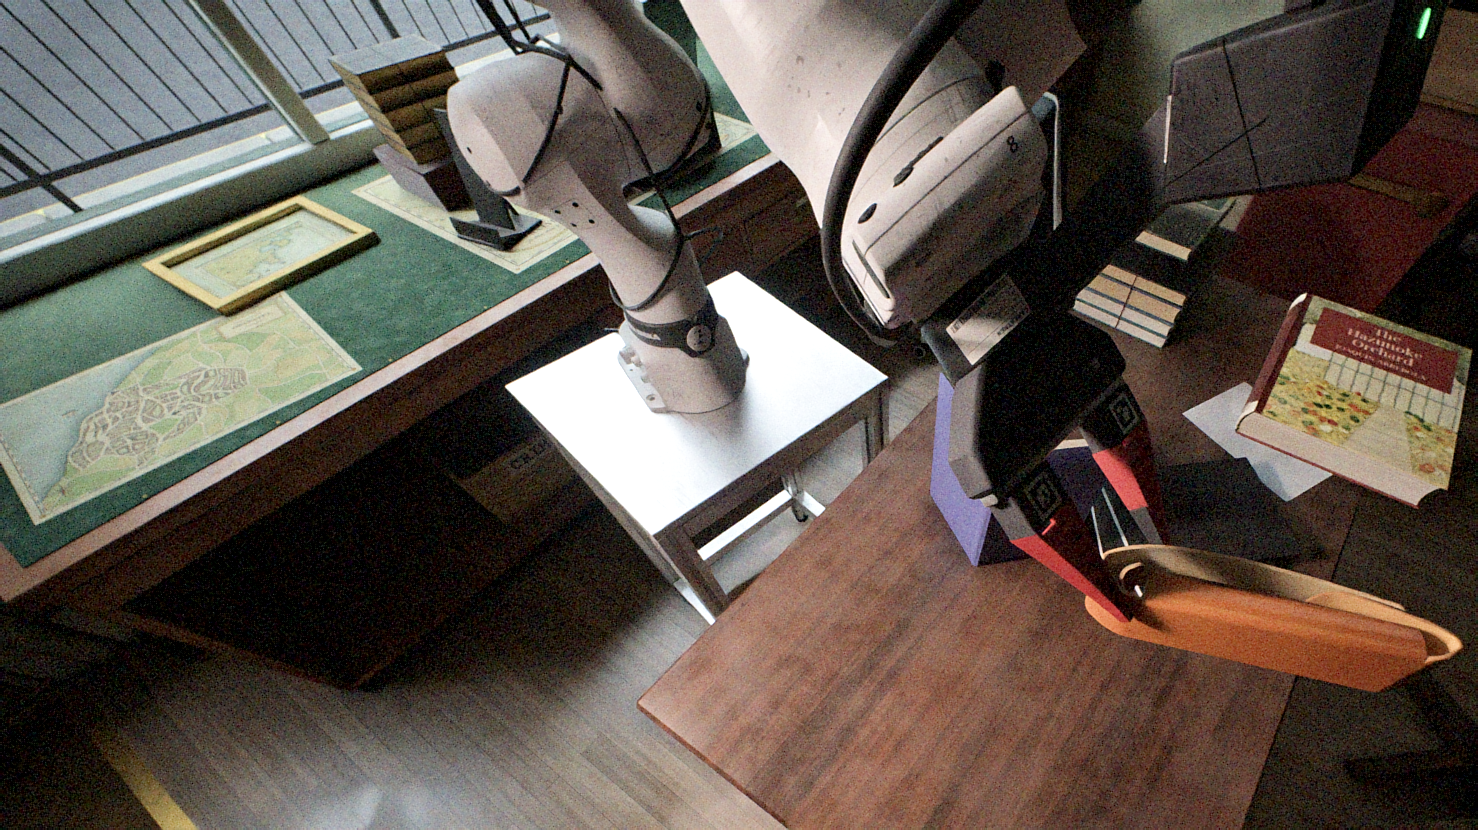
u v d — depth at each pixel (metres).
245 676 1.341
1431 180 0.982
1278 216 1.143
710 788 1.255
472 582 1.388
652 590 1.495
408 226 1.228
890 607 0.653
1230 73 0.125
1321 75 0.116
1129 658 0.632
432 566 1.406
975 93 0.192
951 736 0.581
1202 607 0.268
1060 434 0.259
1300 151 0.126
